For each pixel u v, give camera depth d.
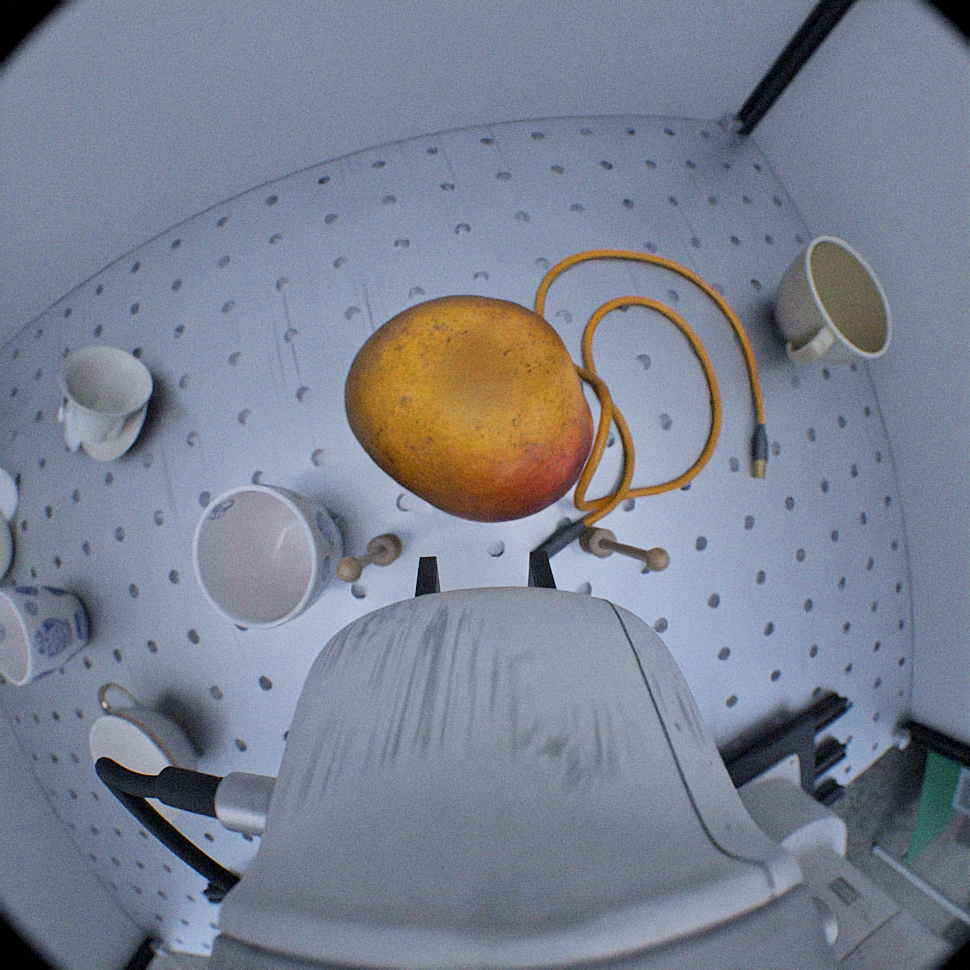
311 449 0.278
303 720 0.052
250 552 0.249
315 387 0.280
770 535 0.304
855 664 0.309
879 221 0.237
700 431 0.302
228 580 0.218
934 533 0.280
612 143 0.309
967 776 0.848
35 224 0.168
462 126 0.295
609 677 0.052
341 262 0.293
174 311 0.272
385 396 0.185
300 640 0.272
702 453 0.301
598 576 0.291
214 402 0.273
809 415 0.312
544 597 0.066
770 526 0.304
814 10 0.144
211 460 0.272
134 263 0.269
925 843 0.871
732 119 0.306
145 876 0.239
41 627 0.191
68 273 0.239
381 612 0.067
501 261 0.295
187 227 0.275
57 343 0.259
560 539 0.276
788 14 0.159
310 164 0.282
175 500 0.268
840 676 0.307
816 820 0.196
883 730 0.312
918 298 0.233
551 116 0.303
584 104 0.292
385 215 0.289
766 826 0.214
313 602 0.210
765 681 0.299
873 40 0.127
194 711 0.261
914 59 0.108
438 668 0.052
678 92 0.279
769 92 0.253
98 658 0.253
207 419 0.272
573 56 0.230
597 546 0.265
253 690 0.267
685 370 0.303
